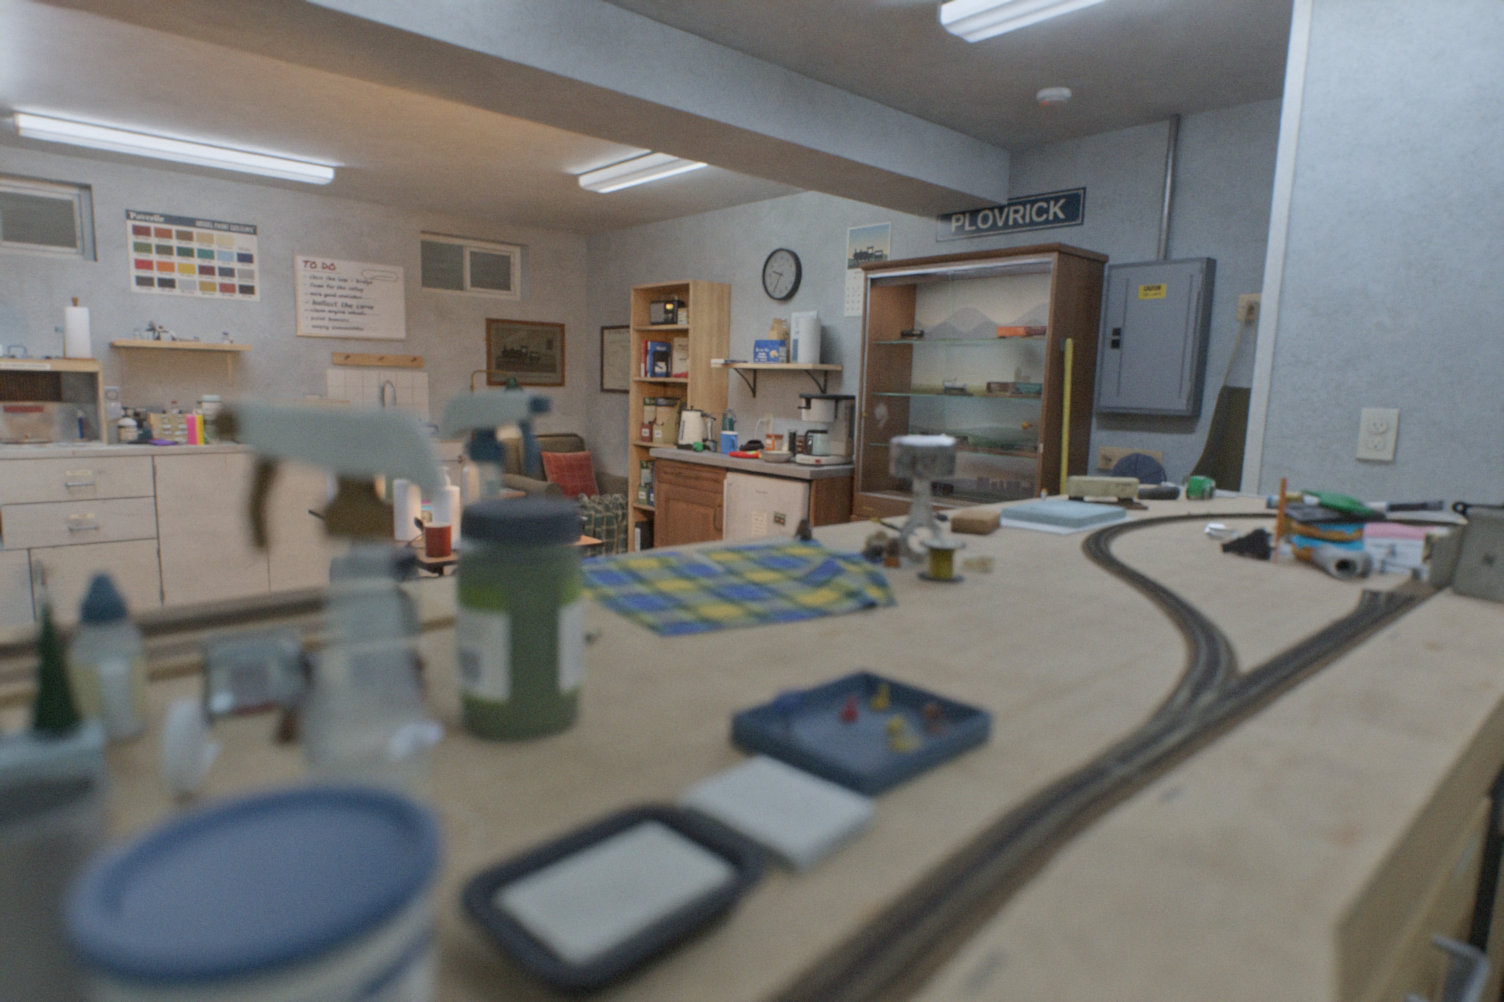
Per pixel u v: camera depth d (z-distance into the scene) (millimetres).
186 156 3888
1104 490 1813
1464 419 1822
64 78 3069
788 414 4766
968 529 1459
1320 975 372
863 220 4271
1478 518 1089
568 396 6245
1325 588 1126
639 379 5328
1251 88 2818
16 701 618
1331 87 1955
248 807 319
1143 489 1992
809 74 2810
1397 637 904
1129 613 969
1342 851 474
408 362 5436
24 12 2496
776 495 4023
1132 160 3273
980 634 870
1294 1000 356
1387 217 1895
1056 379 3238
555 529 574
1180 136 3139
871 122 3054
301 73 2944
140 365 4528
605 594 976
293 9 1888
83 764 500
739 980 358
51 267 4240
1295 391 2052
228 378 4801
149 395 4571
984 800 520
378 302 5277
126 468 4040
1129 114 3119
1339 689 737
